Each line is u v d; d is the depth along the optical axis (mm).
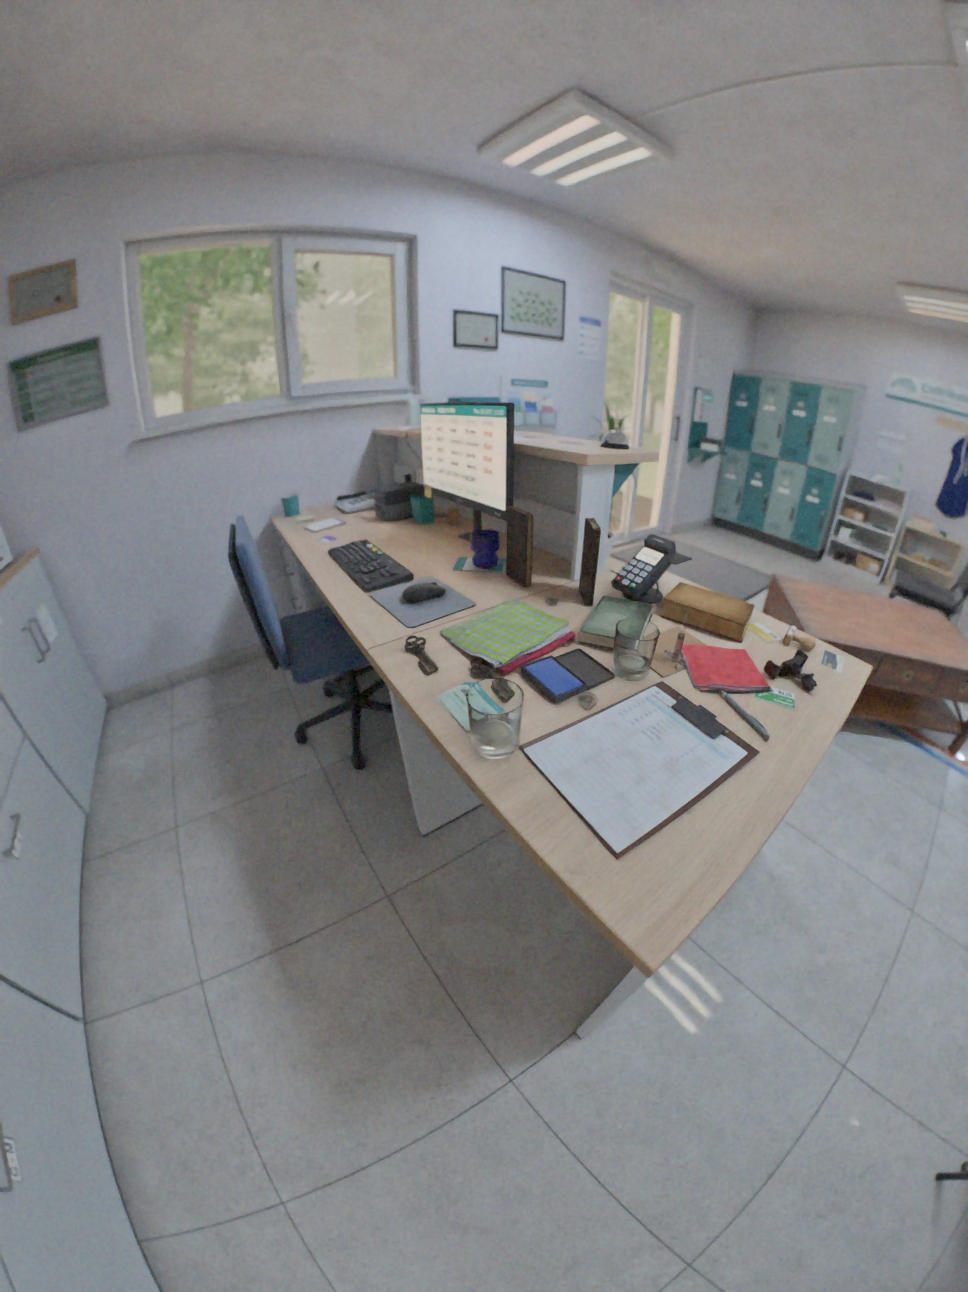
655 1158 495
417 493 1700
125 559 1507
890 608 1708
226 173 985
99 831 1100
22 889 593
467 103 906
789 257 1962
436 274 1760
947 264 1195
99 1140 307
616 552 3511
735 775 572
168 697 1787
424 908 1059
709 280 2850
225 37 354
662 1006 808
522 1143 549
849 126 617
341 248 1491
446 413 1264
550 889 1118
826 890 1015
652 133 1023
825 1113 488
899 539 2937
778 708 698
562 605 1037
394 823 1306
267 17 335
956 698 1313
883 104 439
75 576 1375
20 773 780
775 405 3357
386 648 864
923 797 1247
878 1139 381
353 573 1175
